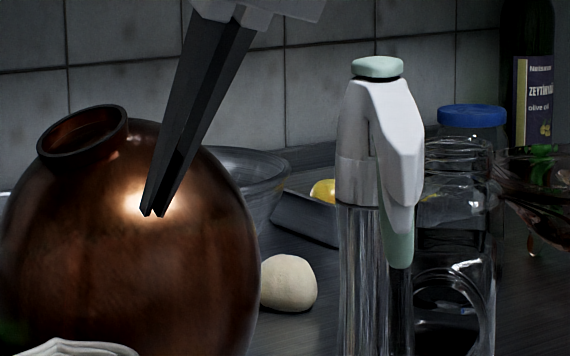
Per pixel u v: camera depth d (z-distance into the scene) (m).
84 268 0.656
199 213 0.685
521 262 1.083
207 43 0.487
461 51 1.496
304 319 0.935
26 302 0.672
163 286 0.662
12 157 1.151
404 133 0.619
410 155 0.607
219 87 0.506
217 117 1.288
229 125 1.300
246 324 0.718
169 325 0.665
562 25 1.444
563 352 0.850
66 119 0.731
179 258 0.668
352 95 0.693
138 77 1.222
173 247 0.667
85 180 0.676
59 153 0.704
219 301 0.686
